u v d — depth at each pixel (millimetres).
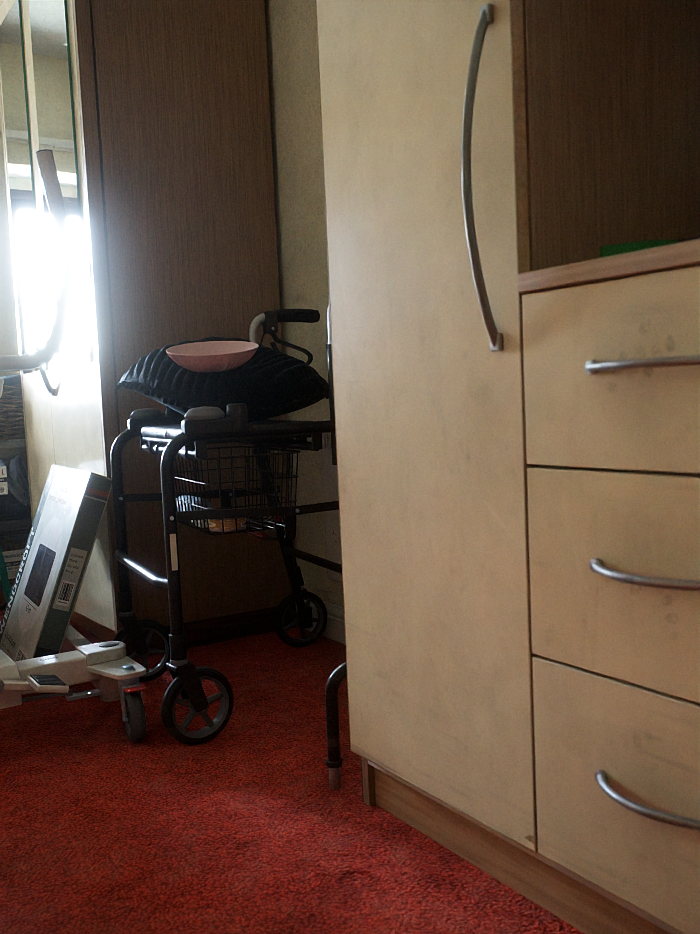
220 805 1538
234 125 2531
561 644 1077
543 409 1070
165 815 1510
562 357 1038
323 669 2277
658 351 927
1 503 3126
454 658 1251
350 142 1358
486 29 1085
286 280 2628
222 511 1831
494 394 1139
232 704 1845
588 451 1017
